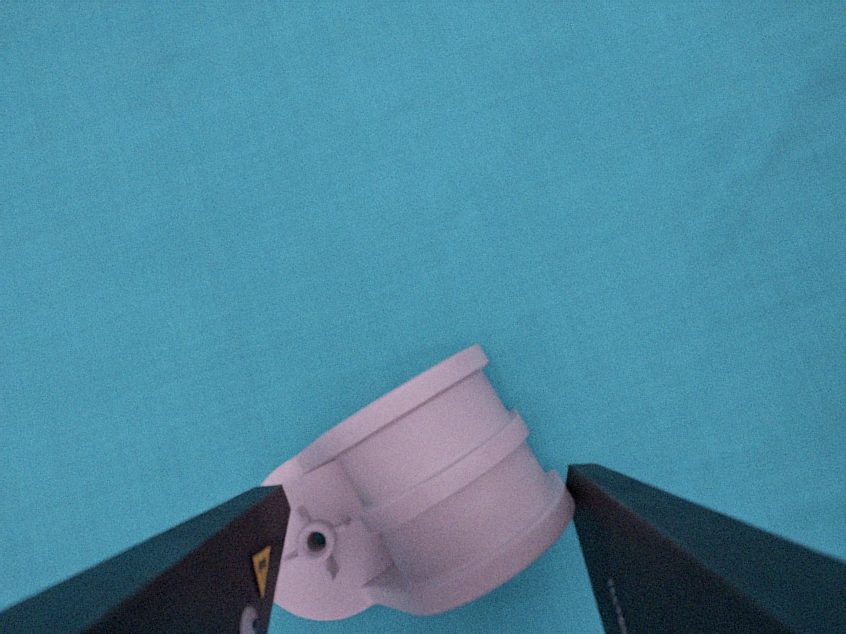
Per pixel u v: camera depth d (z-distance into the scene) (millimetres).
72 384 153
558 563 140
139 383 152
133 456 150
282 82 159
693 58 152
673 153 150
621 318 146
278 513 125
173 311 154
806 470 139
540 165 151
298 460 140
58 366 154
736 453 140
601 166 150
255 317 152
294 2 161
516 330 147
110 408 152
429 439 110
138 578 71
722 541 69
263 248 154
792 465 139
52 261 158
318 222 154
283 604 138
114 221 158
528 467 117
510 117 153
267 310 152
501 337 147
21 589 148
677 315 145
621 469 142
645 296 146
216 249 155
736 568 60
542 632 139
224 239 155
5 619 62
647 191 149
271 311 152
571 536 141
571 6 156
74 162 160
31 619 61
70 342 155
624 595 92
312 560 135
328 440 114
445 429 110
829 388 140
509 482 112
